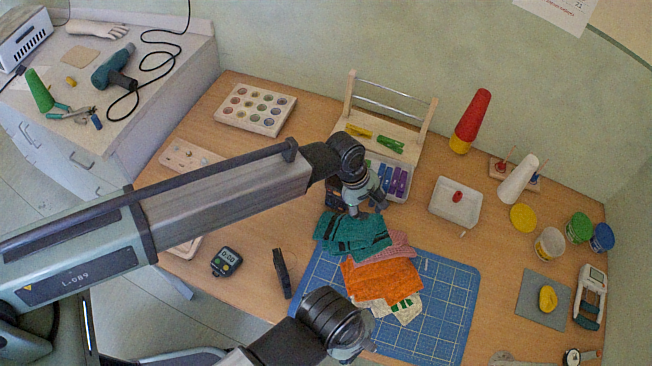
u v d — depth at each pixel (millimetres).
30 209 1681
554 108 865
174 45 1114
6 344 278
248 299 813
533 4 667
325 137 1109
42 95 885
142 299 1476
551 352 728
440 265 879
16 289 298
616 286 785
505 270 874
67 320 411
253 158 492
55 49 1158
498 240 927
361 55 1029
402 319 792
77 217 354
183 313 1462
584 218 912
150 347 1349
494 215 975
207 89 1266
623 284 750
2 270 293
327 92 1206
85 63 1075
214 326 1443
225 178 498
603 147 860
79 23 1166
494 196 1013
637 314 623
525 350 739
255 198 516
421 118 1020
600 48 647
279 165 541
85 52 1118
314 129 1126
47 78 1040
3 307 282
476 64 887
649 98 644
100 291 1468
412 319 796
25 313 336
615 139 813
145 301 1473
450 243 920
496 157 1103
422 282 852
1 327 265
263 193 519
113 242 378
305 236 917
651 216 702
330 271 862
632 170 848
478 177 1051
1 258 301
